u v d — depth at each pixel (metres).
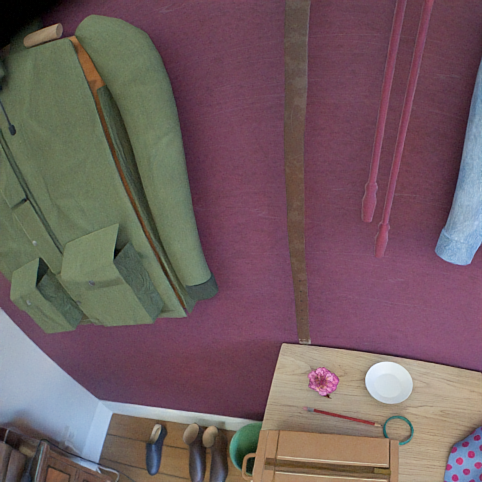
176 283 0.452
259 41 0.099
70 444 1.018
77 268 0.293
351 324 0.658
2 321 0.488
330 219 0.404
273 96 0.193
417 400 0.691
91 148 0.138
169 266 0.413
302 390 0.677
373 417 0.668
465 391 0.712
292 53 0.108
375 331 0.672
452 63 0.125
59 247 0.273
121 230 0.300
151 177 0.229
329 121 0.238
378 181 0.330
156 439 1.341
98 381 1.039
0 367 0.534
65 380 0.970
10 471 0.471
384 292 0.553
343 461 0.523
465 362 0.735
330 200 0.369
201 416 1.299
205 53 0.097
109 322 0.447
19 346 0.623
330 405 0.670
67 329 0.451
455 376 0.724
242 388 1.014
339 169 0.315
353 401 0.677
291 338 0.727
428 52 0.116
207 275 0.443
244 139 0.257
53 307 0.370
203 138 0.241
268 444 0.526
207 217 0.389
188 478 1.317
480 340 0.643
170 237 0.337
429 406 0.688
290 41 0.091
